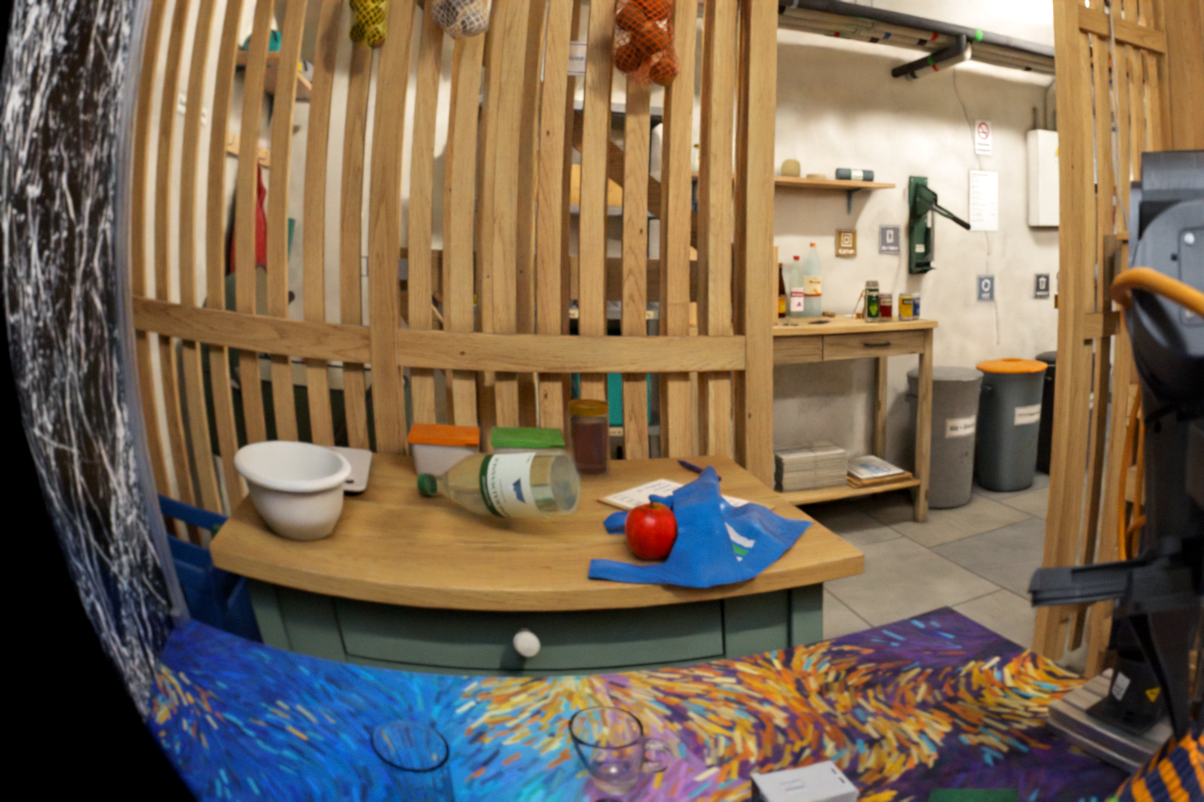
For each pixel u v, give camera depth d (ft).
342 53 8.898
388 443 3.710
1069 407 6.062
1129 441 1.993
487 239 4.624
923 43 11.674
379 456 3.575
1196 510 0.883
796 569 2.879
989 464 12.484
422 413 3.915
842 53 12.563
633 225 4.630
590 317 4.467
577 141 4.914
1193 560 0.905
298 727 1.153
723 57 4.965
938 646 2.419
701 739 1.790
